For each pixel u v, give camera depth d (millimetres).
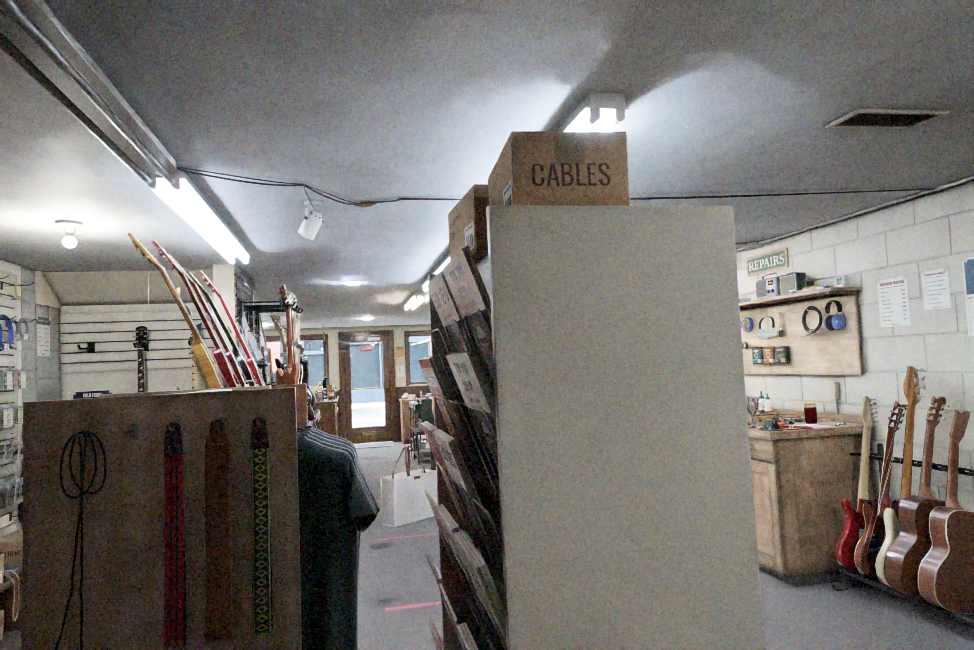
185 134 2219
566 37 1671
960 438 3344
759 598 1128
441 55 1734
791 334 4689
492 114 2155
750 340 5157
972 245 3394
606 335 1102
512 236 1079
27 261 4376
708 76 1949
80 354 5121
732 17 1618
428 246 4457
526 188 1193
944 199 3537
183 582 1875
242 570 1964
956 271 3483
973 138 2695
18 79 1786
